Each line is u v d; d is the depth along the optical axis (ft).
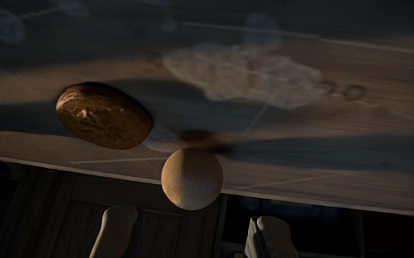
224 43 0.424
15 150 0.718
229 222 6.844
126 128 0.554
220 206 7.044
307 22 0.383
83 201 7.406
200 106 0.522
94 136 0.577
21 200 6.884
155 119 0.563
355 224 5.806
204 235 6.707
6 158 0.758
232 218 6.884
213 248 6.615
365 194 0.650
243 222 6.838
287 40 0.407
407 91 0.437
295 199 0.702
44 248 6.819
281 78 0.455
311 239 6.632
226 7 0.384
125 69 0.482
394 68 0.413
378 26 0.372
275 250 0.394
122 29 0.429
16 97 0.572
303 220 6.058
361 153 0.553
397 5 0.348
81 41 0.454
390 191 0.630
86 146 0.659
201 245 6.648
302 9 0.372
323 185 0.645
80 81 0.517
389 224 5.510
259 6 0.376
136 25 0.422
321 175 0.620
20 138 0.675
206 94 0.500
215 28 0.409
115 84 0.511
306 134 0.537
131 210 0.432
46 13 0.425
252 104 0.502
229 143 0.584
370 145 0.534
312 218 6.031
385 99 0.454
